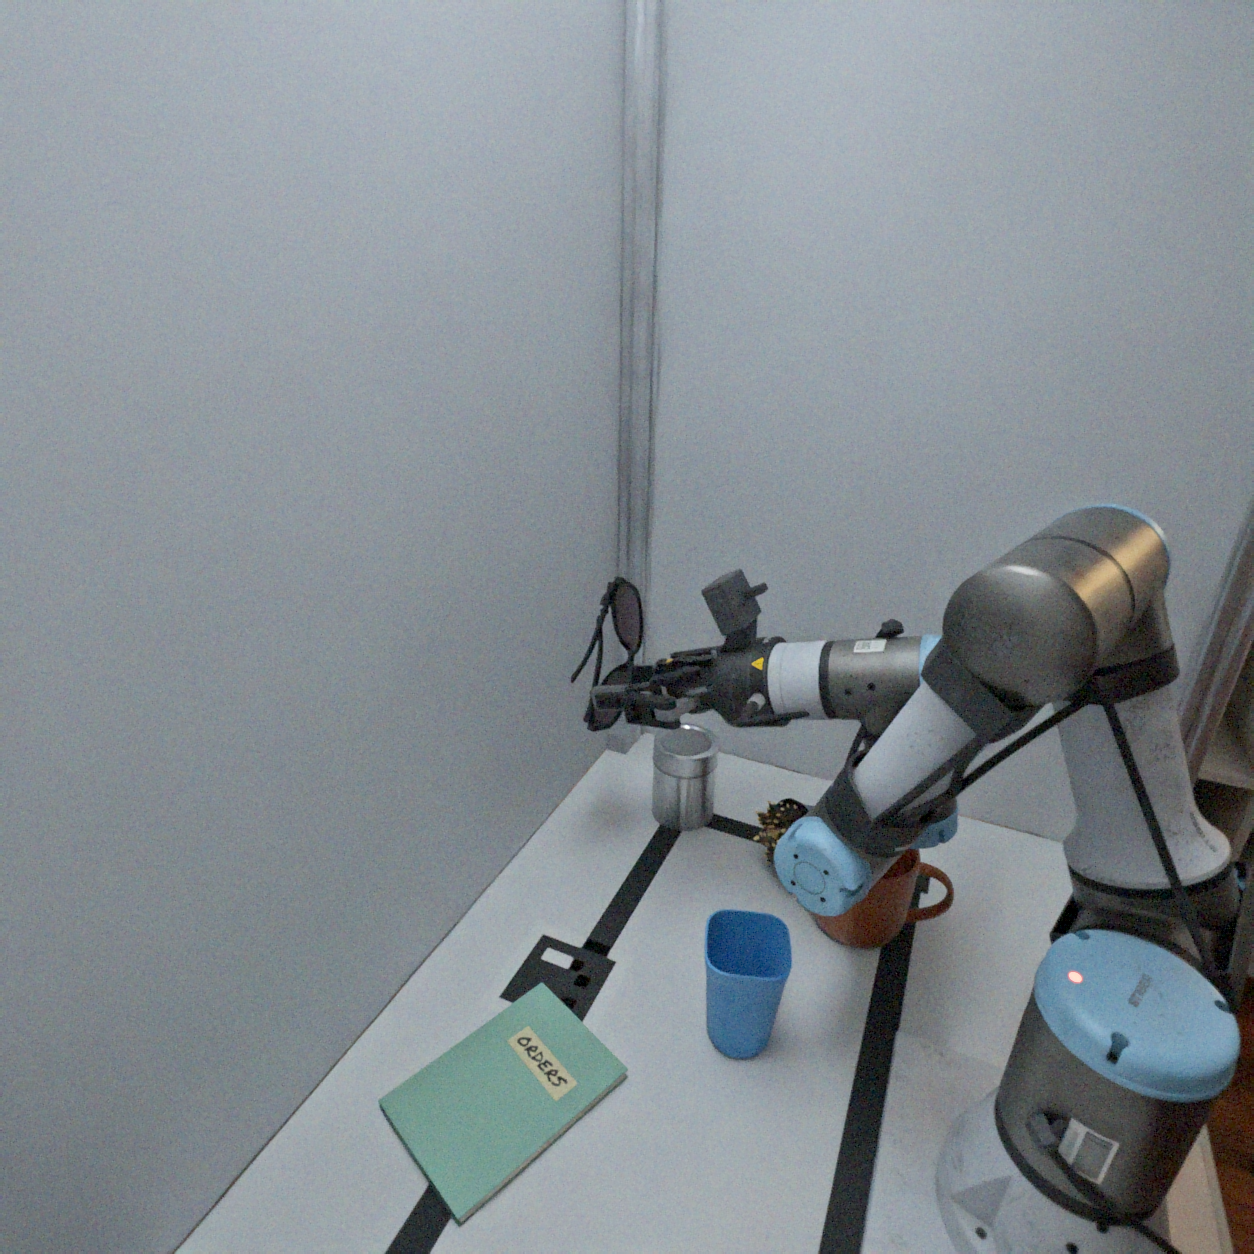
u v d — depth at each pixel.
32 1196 0.387
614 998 0.650
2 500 0.316
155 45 0.335
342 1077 0.583
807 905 0.523
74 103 0.312
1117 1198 0.406
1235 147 0.574
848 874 0.494
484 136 0.542
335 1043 0.587
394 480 0.526
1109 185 0.612
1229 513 0.662
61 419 0.330
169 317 0.364
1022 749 0.816
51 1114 0.387
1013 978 0.675
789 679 0.607
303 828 0.511
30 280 0.310
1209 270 0.607
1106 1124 0.390
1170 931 0.451
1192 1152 0.530
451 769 0.661
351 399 0.477
